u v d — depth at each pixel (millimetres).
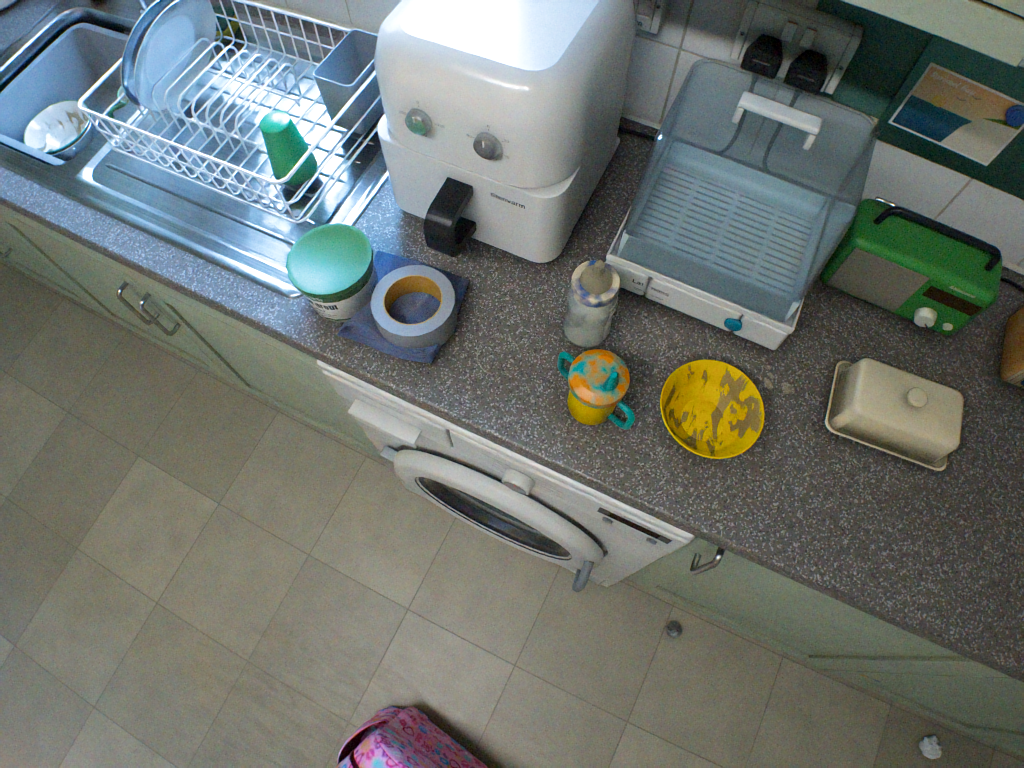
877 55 734
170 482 1701
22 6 1201
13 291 1972
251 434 1757
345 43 936
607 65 687
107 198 963
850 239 789
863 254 786
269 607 1564
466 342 849
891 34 703
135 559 1614
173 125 1034
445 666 1505
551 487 892
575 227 924
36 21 1168
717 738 1426
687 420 792
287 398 1488
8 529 1645
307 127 1022
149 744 1427
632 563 1127
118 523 1654
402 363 838
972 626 686
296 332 859
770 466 772
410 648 1523
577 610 1555
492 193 773
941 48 678
